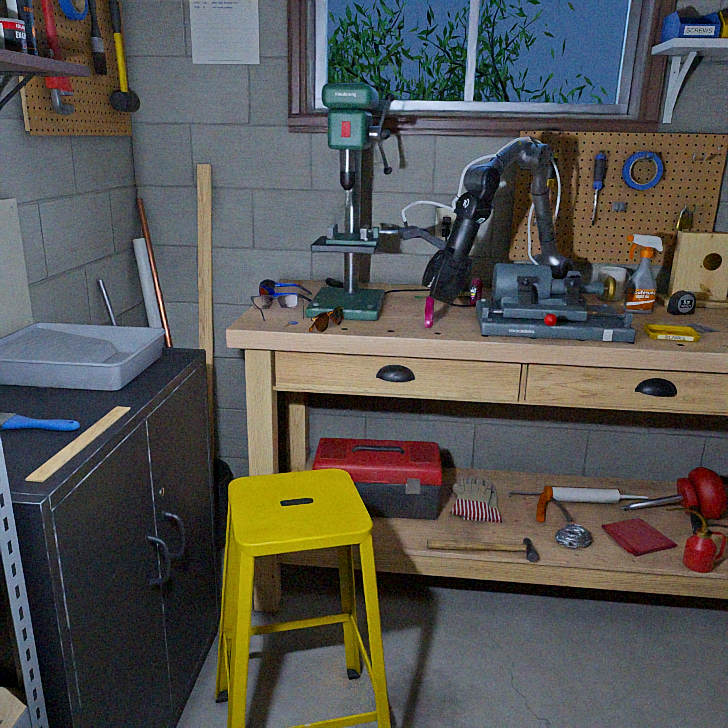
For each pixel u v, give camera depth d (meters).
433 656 1.897
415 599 2.128
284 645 1.926
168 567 1.402
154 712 1.482
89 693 1.172
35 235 1.723
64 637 1.076
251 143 2.211
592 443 2.423
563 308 1.740
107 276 2.124
